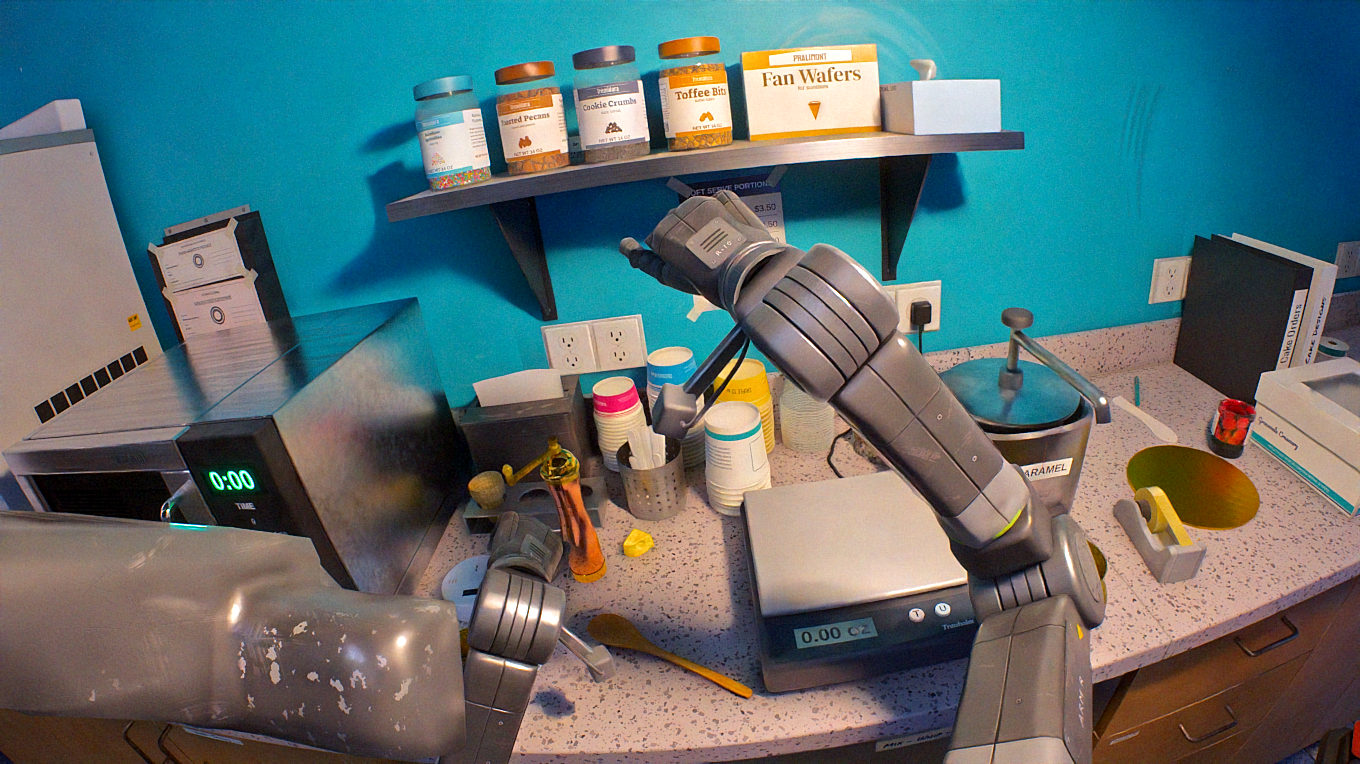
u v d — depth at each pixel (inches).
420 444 32.33
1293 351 30.46
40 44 28.99
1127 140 35.89
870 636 21.36
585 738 20.73
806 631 22.13
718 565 29.83
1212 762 29.05
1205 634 19.89
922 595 22.95
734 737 20.28
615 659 24.59
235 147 34.09
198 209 35.57
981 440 13.55
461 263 38.32
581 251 38.34
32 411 25.89
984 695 11.65
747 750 20.28
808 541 26.47
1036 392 25.59
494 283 38.96
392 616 3.39
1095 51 33.46
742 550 30.70
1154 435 33.54
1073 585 13.79
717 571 29.42
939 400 12.95
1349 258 39.18
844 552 25.42
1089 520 27.92
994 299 40.50
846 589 23.30
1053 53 33.63
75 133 29.67
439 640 3.63
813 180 36.98
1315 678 26.11
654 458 31.98
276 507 20.00
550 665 24.44
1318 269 28.21
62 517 3.34
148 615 2.61
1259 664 23.69
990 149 27.25
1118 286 40.35
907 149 27.25
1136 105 34.86
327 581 4.31
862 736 20.29
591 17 32.61
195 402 22.07
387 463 28.31
